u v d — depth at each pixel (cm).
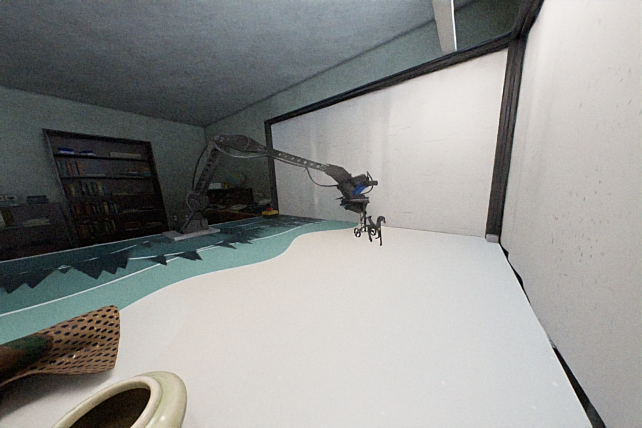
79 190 234.3
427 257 48.8
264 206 212.9
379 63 152.7
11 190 200.7
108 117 250.6
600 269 16.7
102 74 178.5
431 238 64.9
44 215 216.0
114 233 242.0
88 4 111.0
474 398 17.0
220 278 40.5
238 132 283.0
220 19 123.3
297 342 23.5
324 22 127.7
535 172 35.2
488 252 51.0
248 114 261.7
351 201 67.9
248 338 24.4
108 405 14.7
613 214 15.8
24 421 16.2
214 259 51.3
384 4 115.9
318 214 108.0
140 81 191.8
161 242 68.8
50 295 35.7
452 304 30.0
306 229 82.8
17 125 200.6
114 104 241.9
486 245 56.5
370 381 18.7
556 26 32.0
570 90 24.1
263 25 128.8
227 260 50.3
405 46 140.3
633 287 13.5
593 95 19.6
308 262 47.6
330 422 15.5
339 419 15.7
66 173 211.7
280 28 131.6
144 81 192.0
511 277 37.7
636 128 14.4
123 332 25.9
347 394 17.6
